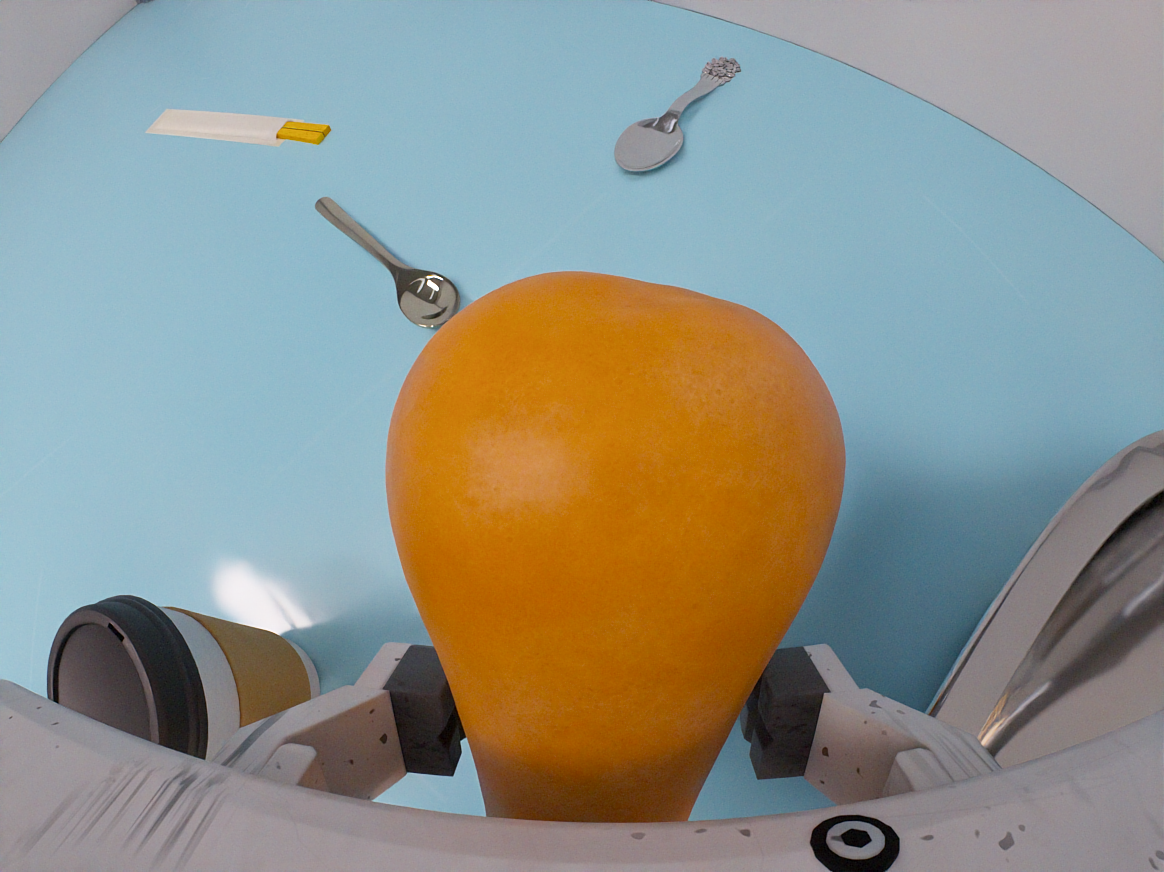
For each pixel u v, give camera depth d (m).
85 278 0.286
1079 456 0.222
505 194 0.278
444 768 0.079
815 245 0.262
